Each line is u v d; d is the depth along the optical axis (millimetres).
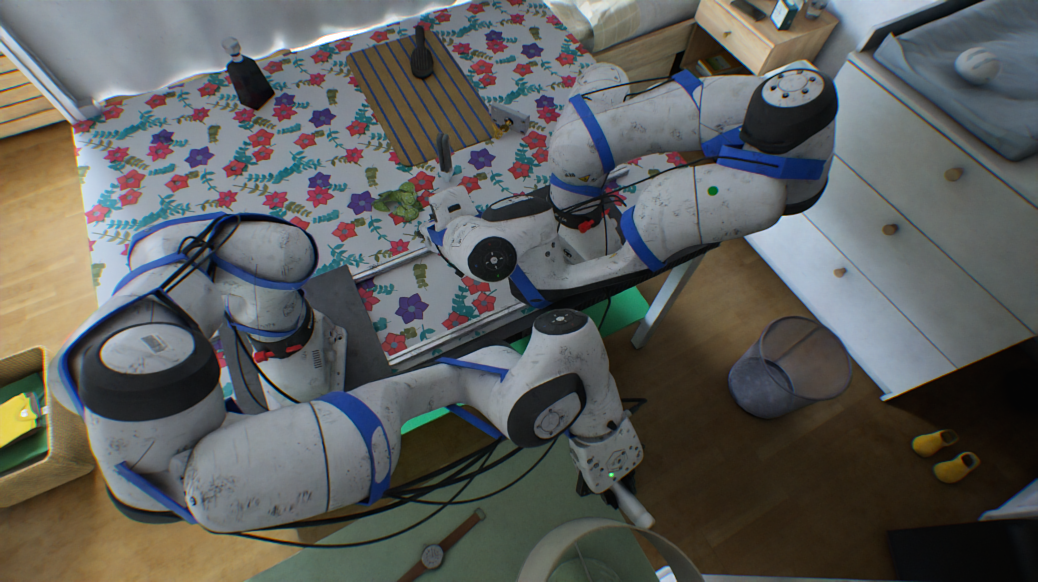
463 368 678
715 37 2277
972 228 1377
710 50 2571
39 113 2410
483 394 646
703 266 2177
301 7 1447
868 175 1576
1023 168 1268
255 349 924
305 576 905
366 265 1171
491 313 1095
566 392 606
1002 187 1278
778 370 1954
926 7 1459
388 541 934
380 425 504
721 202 658
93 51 1307
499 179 1301
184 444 458
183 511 464
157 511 487
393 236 1211
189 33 1369
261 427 461
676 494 1735
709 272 2163
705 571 1625
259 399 990
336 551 925
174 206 1243
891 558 1652
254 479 435
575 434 703
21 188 2315
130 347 428
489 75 1490
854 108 1529
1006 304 1379
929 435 1810
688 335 2020
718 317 2061
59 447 1591
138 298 535
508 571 914
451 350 1078
